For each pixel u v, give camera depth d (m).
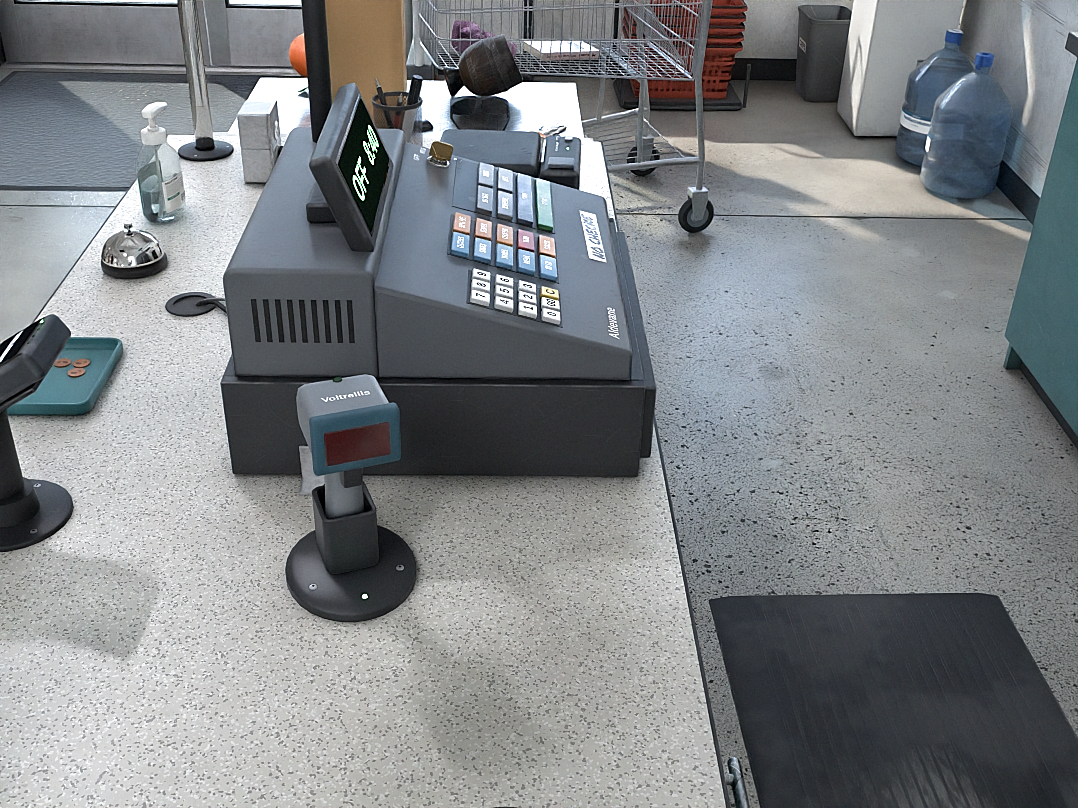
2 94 5.001
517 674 0.974
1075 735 2.125
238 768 0.885
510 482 1.201
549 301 1.166
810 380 3.163
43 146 4.492
